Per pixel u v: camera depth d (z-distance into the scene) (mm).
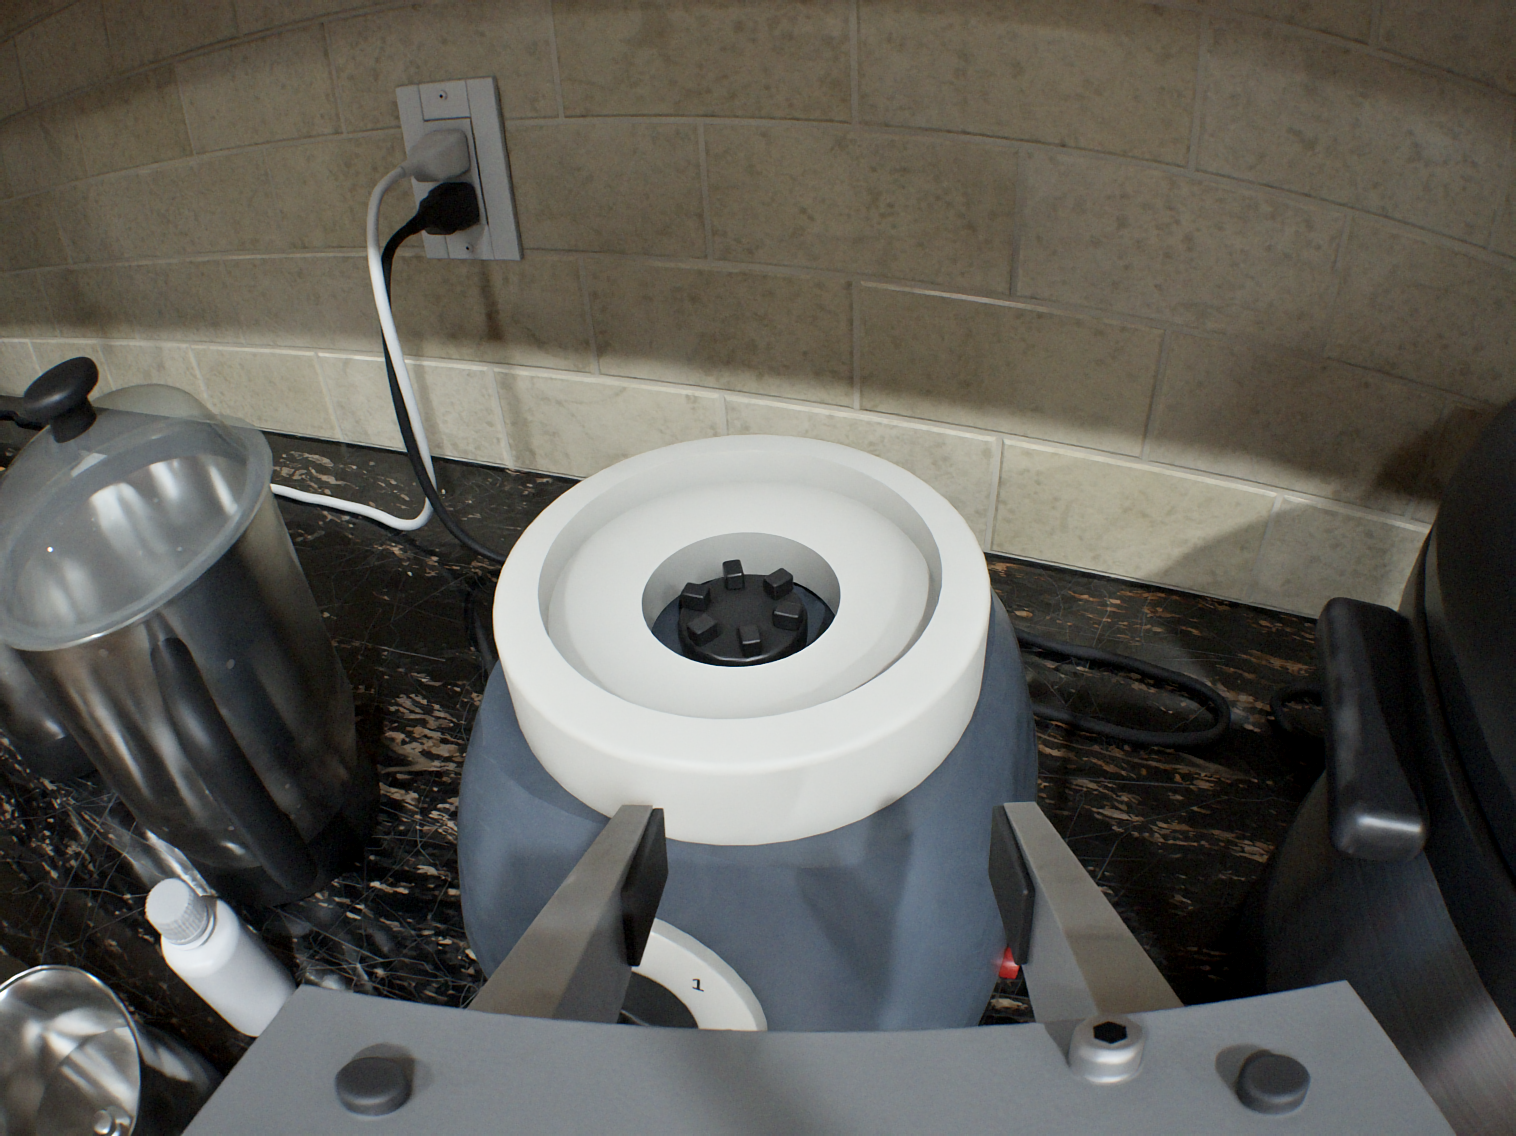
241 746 336
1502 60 276
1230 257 400
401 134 505
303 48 480
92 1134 274
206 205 586
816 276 489
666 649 283
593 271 529
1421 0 279
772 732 244
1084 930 121
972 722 285
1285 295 401
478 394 620
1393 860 202
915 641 281
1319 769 430
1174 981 357
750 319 518
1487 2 262
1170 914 382
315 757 374
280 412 703
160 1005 355
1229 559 506
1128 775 440
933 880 263
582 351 570
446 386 625
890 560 307
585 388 588
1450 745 194
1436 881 190
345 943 388
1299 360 419
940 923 269
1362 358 402
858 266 476
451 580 571
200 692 281
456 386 622
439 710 493
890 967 263
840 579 302
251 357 674
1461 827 181
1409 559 458
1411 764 208
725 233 488
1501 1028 162
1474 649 187
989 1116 63
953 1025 292
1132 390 465
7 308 761
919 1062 70
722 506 332
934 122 412
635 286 527
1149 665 483
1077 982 112
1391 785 205
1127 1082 64
